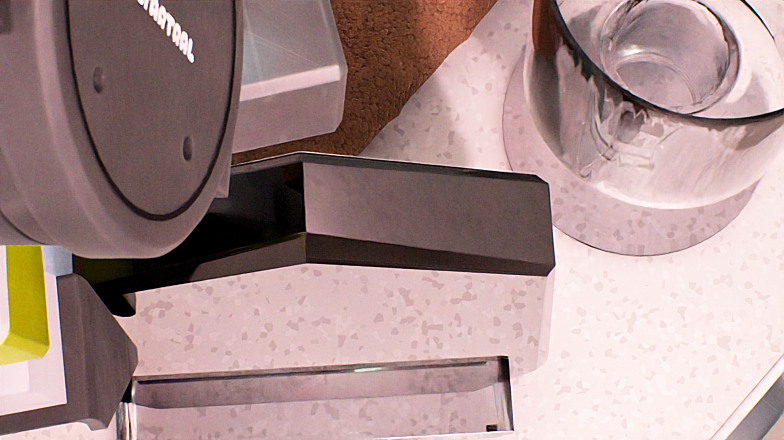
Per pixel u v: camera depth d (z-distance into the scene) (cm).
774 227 55.6
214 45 26.7
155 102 25.0
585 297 55.0
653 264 55.3
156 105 25.0
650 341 54.8
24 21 22.4
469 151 55.9
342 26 54.9
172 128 25.5
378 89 54.5
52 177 23.2
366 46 54.8
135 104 24.5
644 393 54.4
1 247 34.4
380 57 54.7
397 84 54.7
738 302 55.1
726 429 54.3
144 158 24.7
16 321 34.5
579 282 55.1
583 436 54.1
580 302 55.0
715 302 55.1
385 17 55.0
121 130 24.1
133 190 24.4
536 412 54.3
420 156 55.9
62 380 37.1
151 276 40.0
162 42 25.2
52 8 22.5
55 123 22.7
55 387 36.7
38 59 22.5
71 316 37.4
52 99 22.6
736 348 54.8
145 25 24.7
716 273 55.3
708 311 55.0
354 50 54.7
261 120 31.5
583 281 55.1
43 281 35.8
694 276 55.2
